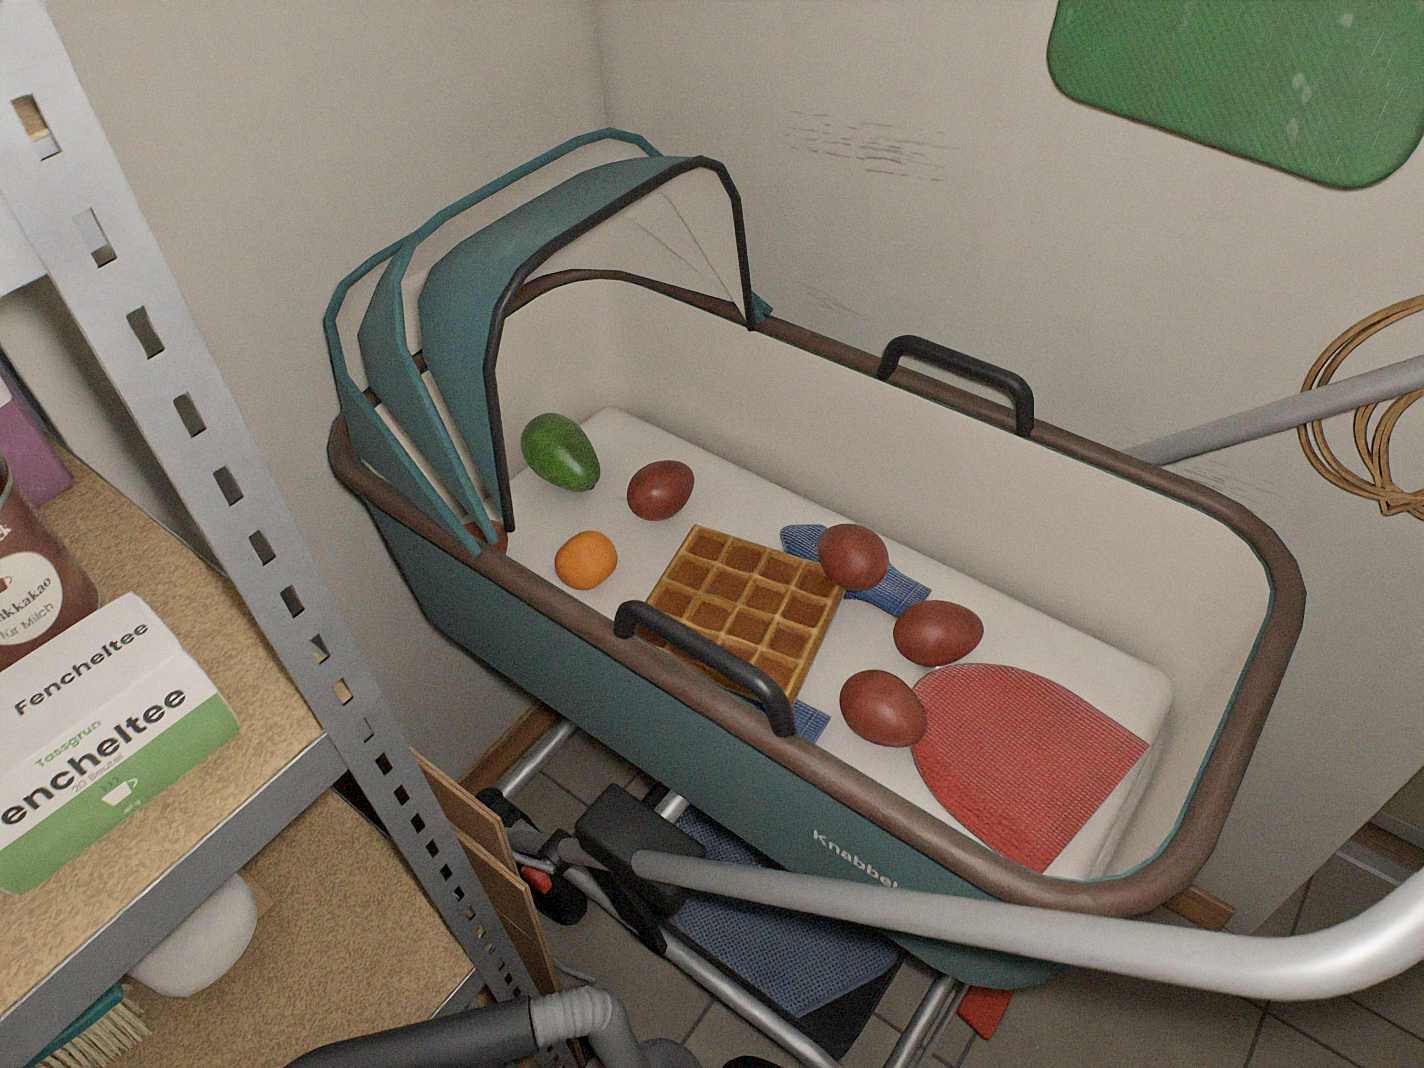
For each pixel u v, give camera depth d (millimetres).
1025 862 710
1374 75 535
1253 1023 1185
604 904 1093
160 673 446
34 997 414
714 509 994
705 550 921
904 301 976
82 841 454
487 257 661
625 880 812
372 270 787
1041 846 716
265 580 423
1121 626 855
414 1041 693
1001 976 670
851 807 582
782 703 587
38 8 263
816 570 898
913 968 1257
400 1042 693
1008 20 741
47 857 442
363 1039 700
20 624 514
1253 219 718
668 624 617
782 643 843
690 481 969
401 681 1214
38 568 514
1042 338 901
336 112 807
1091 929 416
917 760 775
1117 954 401
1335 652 904
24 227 285
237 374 839
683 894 787
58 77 275
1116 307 834
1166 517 763
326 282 874
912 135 855
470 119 926
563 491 1021
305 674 468
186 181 729
